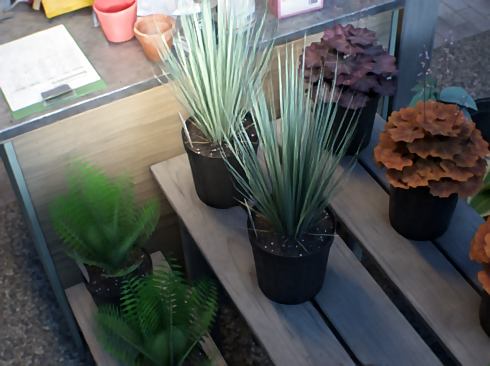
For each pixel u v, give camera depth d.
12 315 2.343
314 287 1.420
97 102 1.686
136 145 1.833
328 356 1.357
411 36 2.271
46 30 1.874
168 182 1.690
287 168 1.220
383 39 2.016
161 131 1.843
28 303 2.376
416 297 1.443
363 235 1.561
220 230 1.583
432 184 1.387
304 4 1.879
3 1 1.961
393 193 1.502
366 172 1.693
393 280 1.477
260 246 1.349
